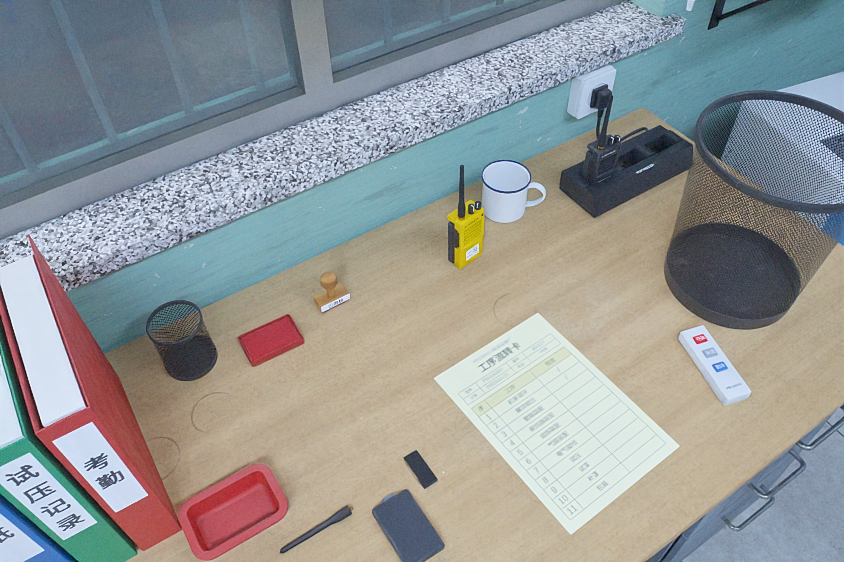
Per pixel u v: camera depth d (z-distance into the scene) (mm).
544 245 1216
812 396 1002
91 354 855
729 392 989
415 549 856
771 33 1609
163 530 868
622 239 1222
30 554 749
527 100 1276
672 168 1309
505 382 1032
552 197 1298
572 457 949
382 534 885
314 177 1067
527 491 919
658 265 1180
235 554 871
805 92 1494
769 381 1021
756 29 1560
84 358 775
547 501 908
